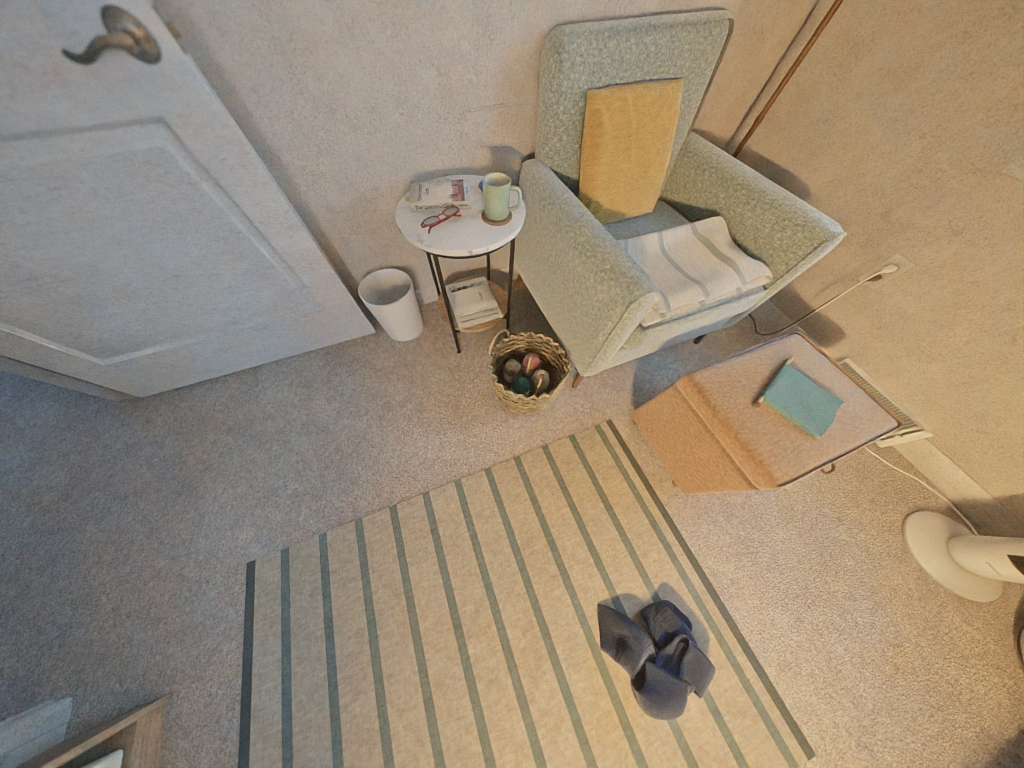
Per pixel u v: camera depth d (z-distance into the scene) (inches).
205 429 42.41
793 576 33.98
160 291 32.06
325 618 31.62
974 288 31.83
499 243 29.15
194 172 25.01
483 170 38.18
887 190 35.21
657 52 30.03
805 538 35.94
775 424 26.53
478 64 29.01
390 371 47.56
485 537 35.59
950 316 33.90
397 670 29.60
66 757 21.60
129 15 17.60
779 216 32.22
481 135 34.56
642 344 33.34
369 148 31.67
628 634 29.15
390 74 27.35
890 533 36.28
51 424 42.63
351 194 34.91
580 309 33.20
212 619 31.66
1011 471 33.43
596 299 29.51
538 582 33.36
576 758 26.73
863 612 32.35
